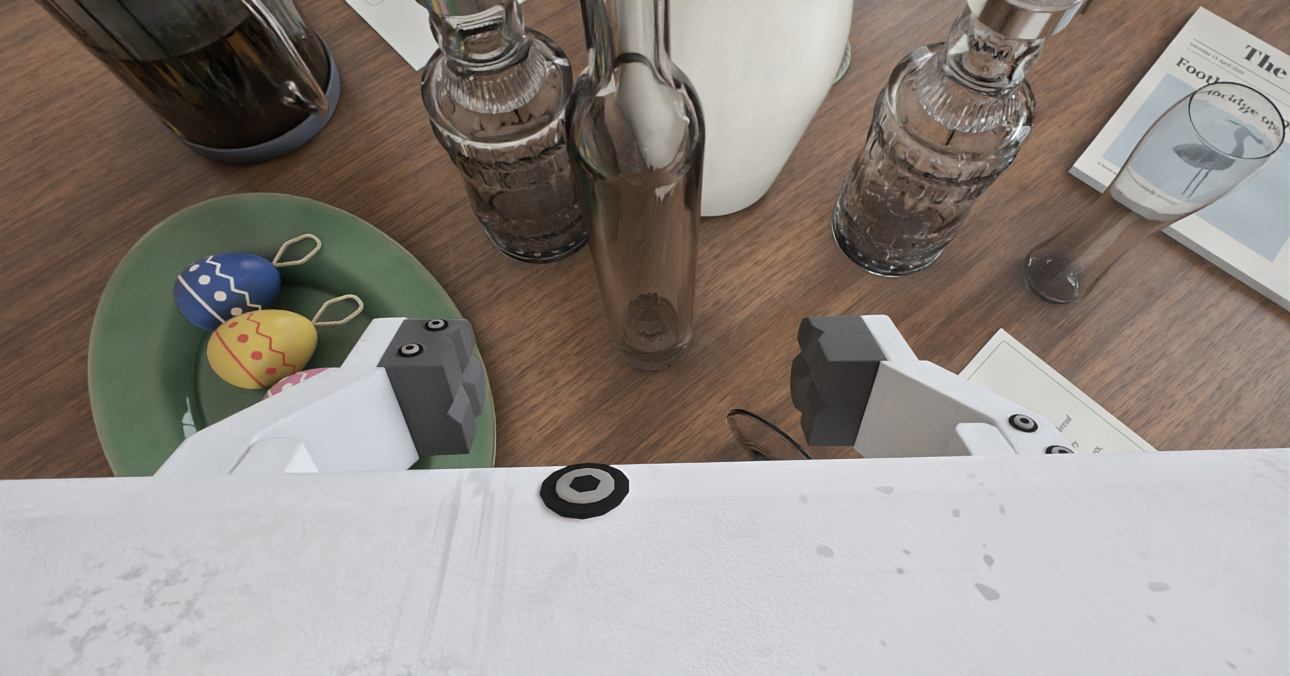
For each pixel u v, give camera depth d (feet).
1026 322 1.250
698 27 0.834
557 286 1.251
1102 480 0.184
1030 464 0.192
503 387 1.188
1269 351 1.244
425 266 1.257
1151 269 1.291
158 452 1.077
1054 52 1.449
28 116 1.338
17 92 1.355
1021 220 1.318
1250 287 1.284
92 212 1.275
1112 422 1.190
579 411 1.177
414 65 1.393
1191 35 1.447
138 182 1.298
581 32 1.436
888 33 1.455
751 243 1.288
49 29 1.405
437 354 0.281
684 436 1.168
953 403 0.260
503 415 1.172
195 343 1.176
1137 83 1.429
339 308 1.209
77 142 1.322
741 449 1.163
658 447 1.161
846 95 1.401
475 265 1.260
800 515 0.168
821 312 1.247
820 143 1.363
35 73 1.370
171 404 1.118
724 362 1.212
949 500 0.175
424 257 1.263
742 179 1.140
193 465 0.212
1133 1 1.499
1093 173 1.332
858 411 0.311
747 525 0.165
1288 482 0.186
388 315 1.181
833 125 1.377
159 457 1.074
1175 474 0.188
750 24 0.830
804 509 0.170
